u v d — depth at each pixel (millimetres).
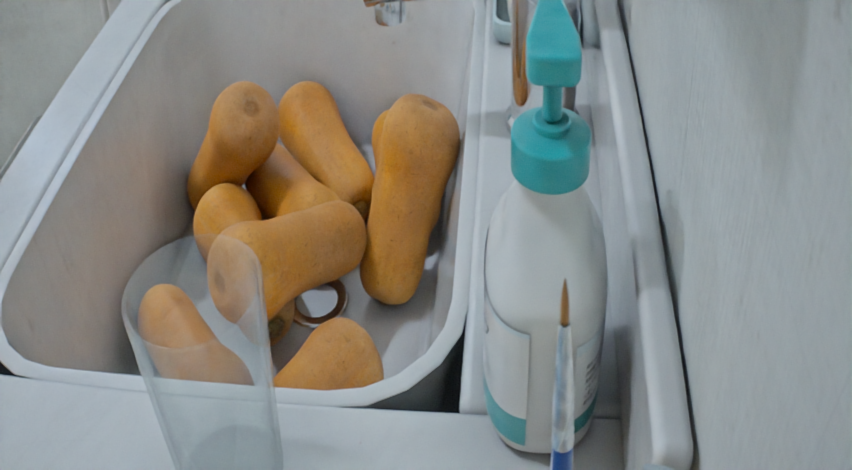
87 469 394
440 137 605
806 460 185
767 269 225
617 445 389
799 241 197
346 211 631
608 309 450
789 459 198
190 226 748
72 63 1771
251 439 404
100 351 593
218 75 794
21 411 421
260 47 795
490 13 691
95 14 1706
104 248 614
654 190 421
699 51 315
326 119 750
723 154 278
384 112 774
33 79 1802
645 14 448
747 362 243
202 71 784
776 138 217
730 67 267
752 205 241
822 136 180
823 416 175
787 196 207
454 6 741
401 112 609
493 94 604
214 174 697
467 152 560
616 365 423
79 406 422
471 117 589
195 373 549
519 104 554
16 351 474
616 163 433
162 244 700
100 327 597
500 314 357
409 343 641
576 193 352
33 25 1732
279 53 795
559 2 352
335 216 621
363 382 560
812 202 188
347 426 407
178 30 758
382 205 628
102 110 631
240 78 803
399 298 650
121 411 419
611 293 446
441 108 622
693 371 319
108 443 405
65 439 407
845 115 165
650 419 311
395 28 773
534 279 349
